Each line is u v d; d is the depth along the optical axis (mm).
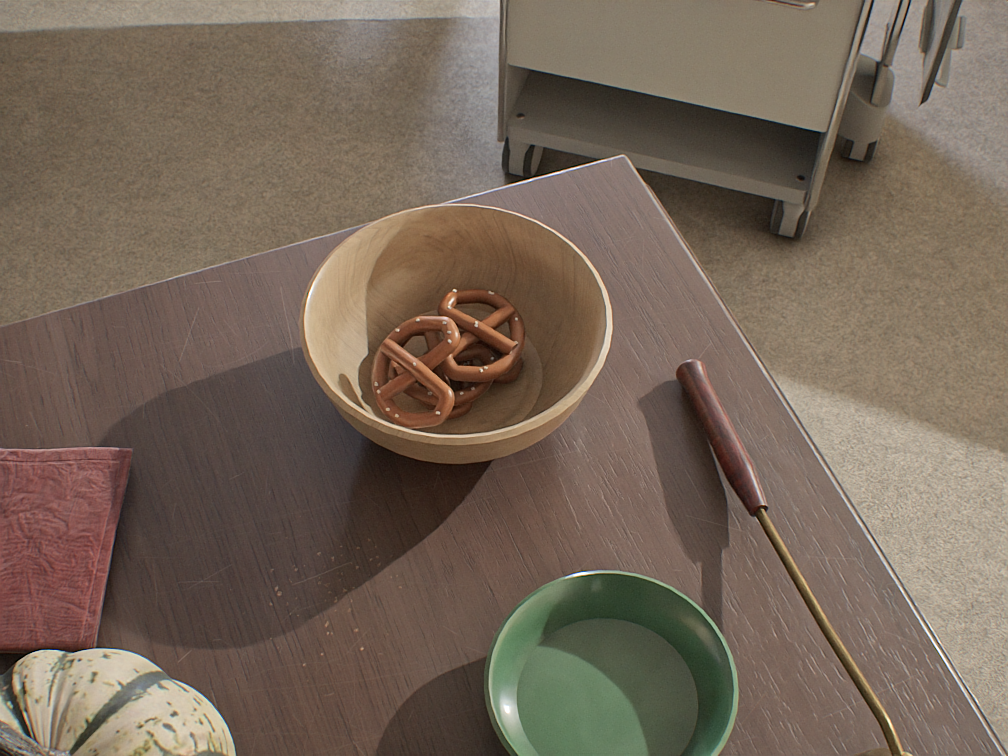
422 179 1841
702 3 1496
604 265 606
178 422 551
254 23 2046
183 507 526
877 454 1573
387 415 522
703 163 1704
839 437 1587
